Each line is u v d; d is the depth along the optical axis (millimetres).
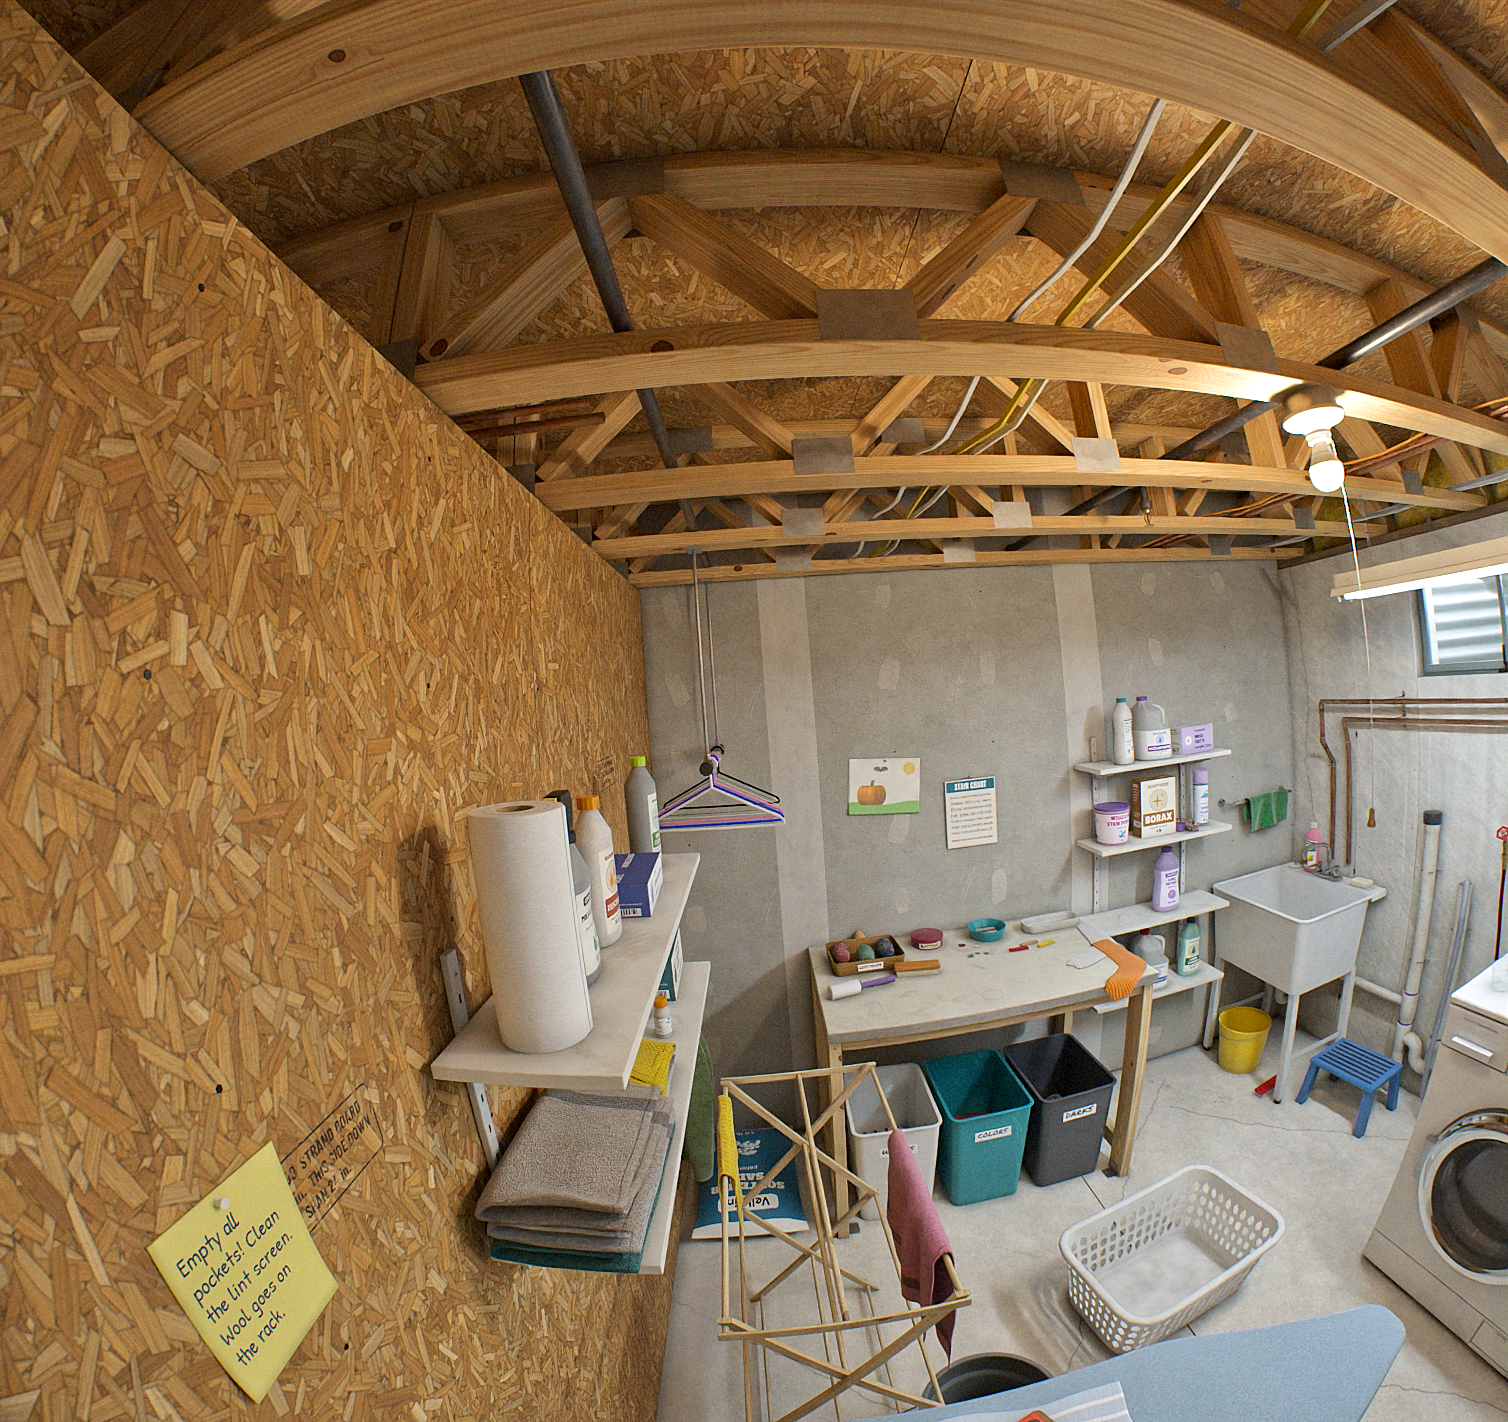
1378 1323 298
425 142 596
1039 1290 1195
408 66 255
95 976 209
